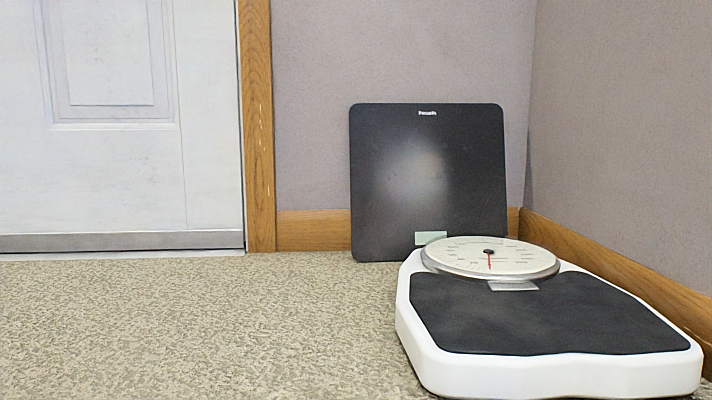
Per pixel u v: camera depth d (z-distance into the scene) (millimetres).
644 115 621
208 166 928
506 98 949
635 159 640
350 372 527
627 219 658
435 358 466
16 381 509
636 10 634
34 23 859
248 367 537
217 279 808
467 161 920
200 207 942
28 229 924
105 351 571
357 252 893
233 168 933
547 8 876
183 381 510
